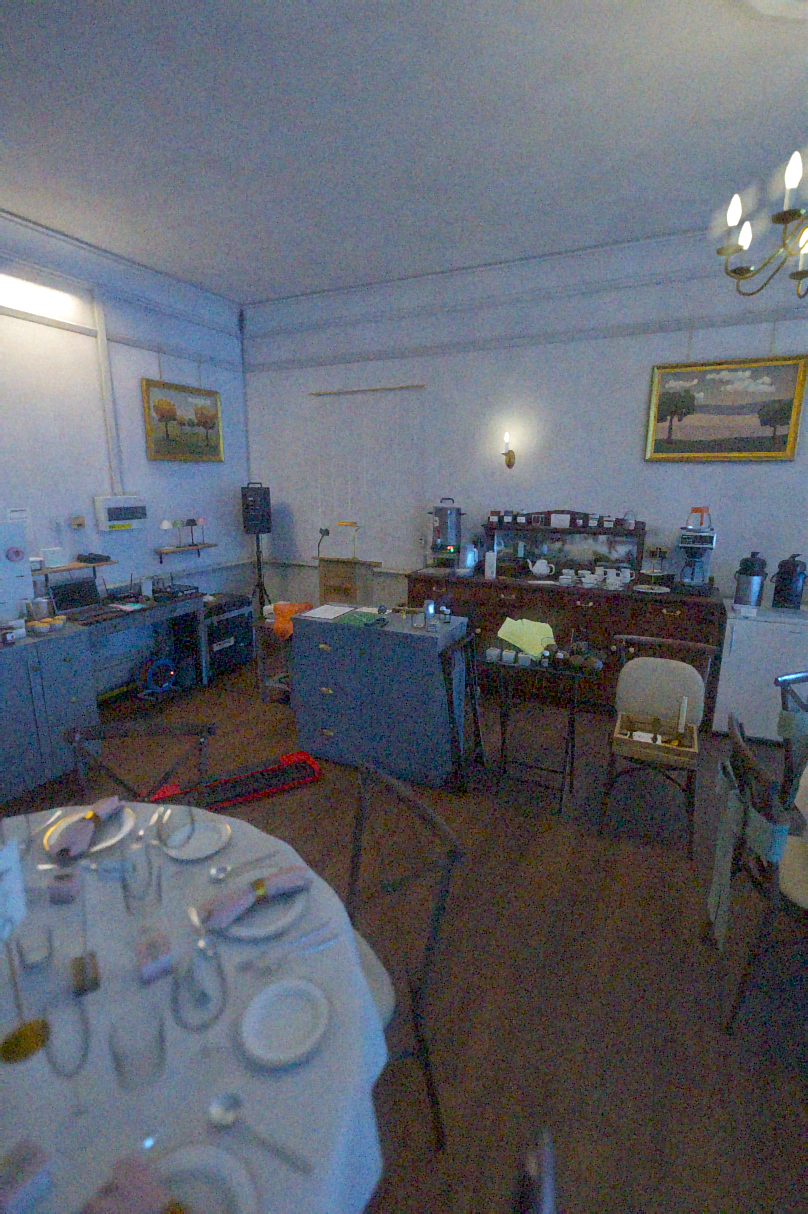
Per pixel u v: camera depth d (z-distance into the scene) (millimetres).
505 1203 1303
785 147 2598
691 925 2117
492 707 4118
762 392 3614
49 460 3814
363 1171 847
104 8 1844
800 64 2078
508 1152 1401
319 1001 968
